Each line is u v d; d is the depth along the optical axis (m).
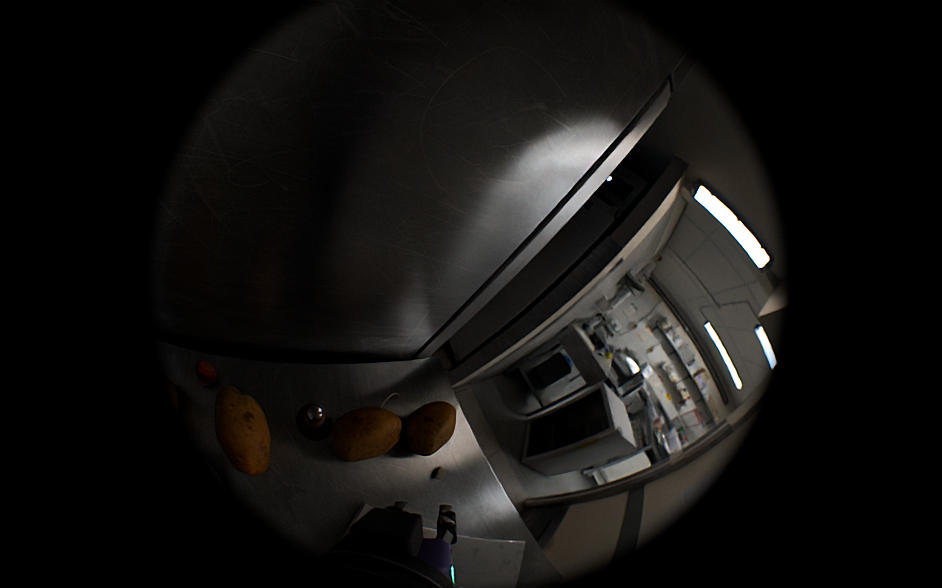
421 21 0.051
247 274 0.117
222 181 0.058
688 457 0.291
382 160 0.123
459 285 0.290
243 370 0.152
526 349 1.467
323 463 0.151
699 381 1.705
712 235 0.811
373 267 0.196
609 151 0.205
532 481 1.029
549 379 1.754
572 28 0.063
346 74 0.064
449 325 0.385
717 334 1.337
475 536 0.150
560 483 1.094
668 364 2.461
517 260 0.311
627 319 3.348
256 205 0.089
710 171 0.353
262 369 0.179
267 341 0.187
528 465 1.131
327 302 0.198
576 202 0.261
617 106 0.141
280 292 0.154
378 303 0.241
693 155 0.397
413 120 0.109
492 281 0.328
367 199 0.140
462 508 0.195
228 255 0.093
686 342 2.269
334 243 0.153
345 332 0.255
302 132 0.078
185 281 0.064
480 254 0.257
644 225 0.674
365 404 0.268
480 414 1.364
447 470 0.251
